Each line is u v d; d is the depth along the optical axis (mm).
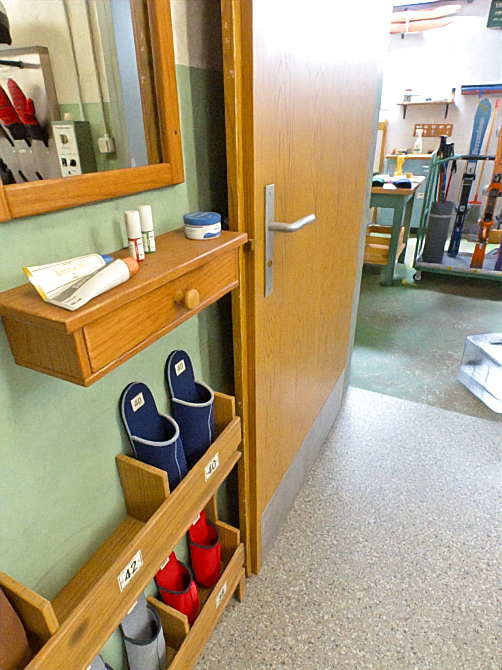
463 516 1426
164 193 719
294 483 1418
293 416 1249
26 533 594
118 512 778
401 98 4726
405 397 2038
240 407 948
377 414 1923
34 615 528
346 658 1054
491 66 4265
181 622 893
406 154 4663
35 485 592
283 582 1230
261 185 759
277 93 745
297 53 787
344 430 1827
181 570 1000
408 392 2075
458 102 4509
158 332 577
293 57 775
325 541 1348
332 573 1252
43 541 626
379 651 1067
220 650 1074
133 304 516
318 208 1079
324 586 1218
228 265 715
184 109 723
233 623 1131
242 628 1120
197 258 605
